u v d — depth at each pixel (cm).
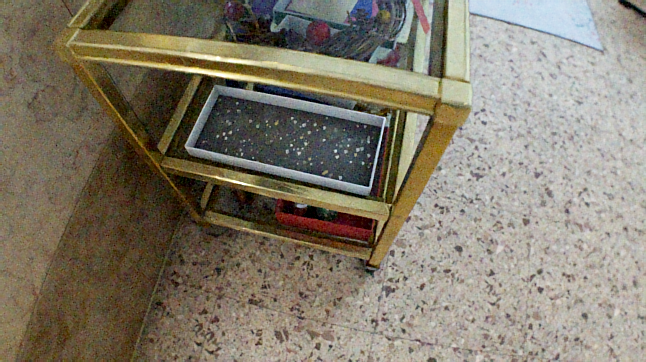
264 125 63.1
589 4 148.5
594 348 82.1
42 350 49.3
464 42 33.4
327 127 63.0
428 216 99.9
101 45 33.3
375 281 92.0
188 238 96.4
